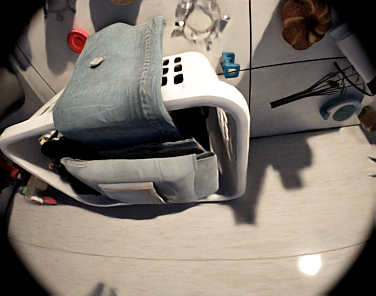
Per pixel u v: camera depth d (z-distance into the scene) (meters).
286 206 0.447
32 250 0.530
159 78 0.212
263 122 0.538
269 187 0.488
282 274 0.361
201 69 0.294
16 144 0.336
